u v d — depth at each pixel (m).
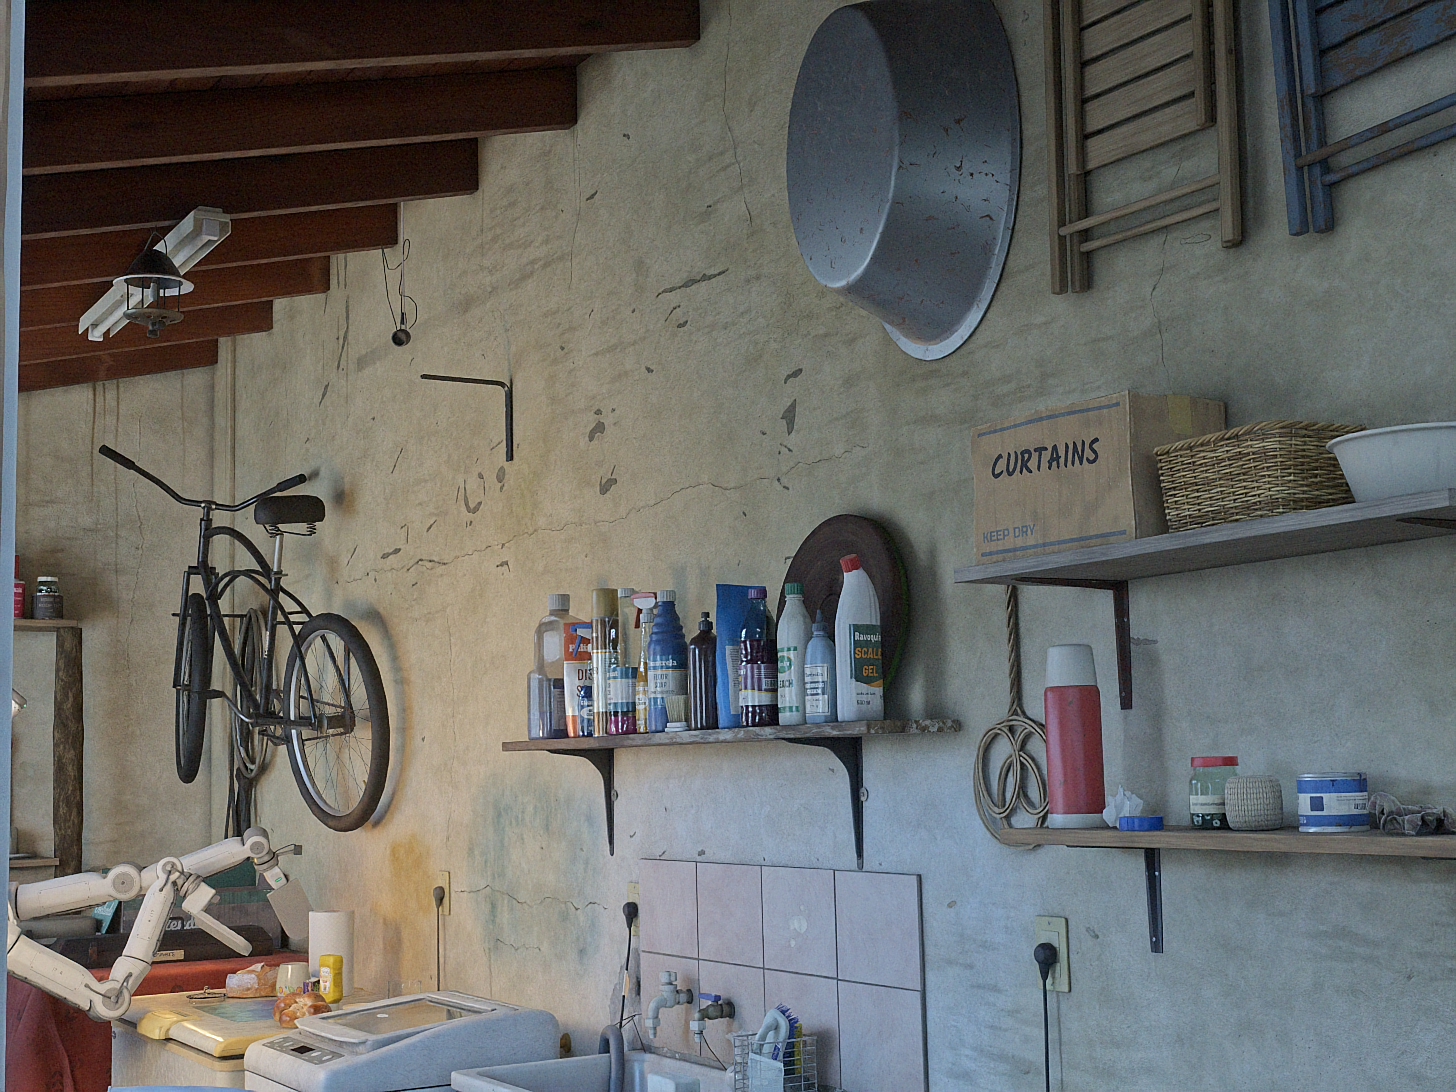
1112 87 3.019
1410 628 2.510
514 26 3.972
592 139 4.653
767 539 3.890
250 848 5.300
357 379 6.025
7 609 1.007
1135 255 2.988
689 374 4.194
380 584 5.779
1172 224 2.920
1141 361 2.967
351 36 3.779
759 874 3.845
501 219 5.106
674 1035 4.115
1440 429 2.245
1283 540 2.471
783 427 3.854
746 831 3.915
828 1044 3.611
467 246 5.300
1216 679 2.805
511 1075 4.028
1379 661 2.551
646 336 4.373
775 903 3.789
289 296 6.242
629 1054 4.177
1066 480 2.768
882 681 3.353
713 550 4.075
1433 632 2.479
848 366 3.662
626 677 4.032
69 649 6.741
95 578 7.041
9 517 1.012
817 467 3.741
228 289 6.108
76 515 7.032
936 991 3.350
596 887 4.480
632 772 4.349
